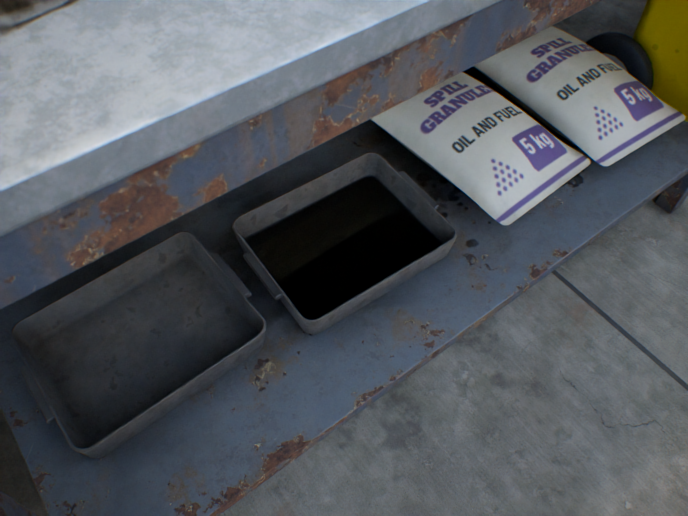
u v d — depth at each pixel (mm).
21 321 875
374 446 1016
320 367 896
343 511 955
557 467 999
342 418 852
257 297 966
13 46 377
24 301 958
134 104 346
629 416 1051
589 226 1059
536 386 1082
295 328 934
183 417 849
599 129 1096
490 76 1213
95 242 348
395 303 962
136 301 954
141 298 958
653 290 1205
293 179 1117
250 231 1027
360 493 971
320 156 1153
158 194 353
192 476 802
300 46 350
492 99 1099
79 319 934
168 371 885
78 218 329
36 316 886
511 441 1023
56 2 406
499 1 435
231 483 797
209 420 847
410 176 1125
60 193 306
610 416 1051
